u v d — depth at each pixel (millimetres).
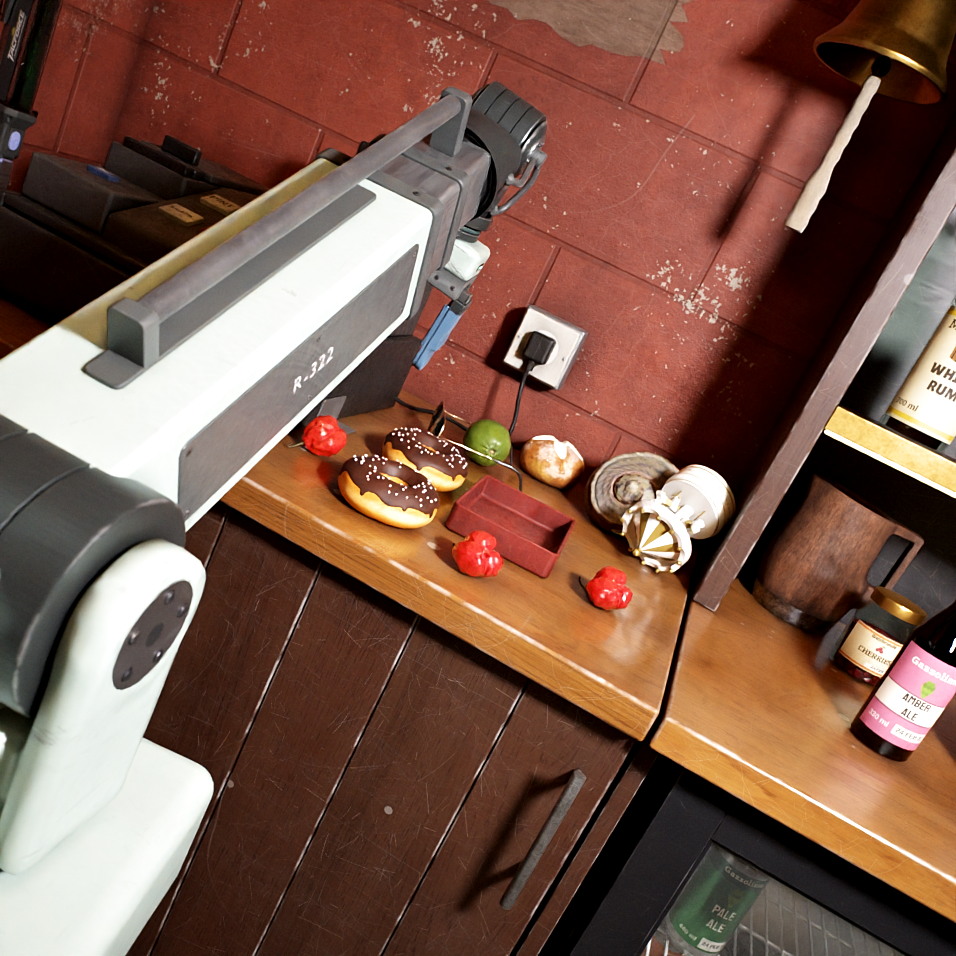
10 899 419
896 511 1277
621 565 1113
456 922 903
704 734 781
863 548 1162
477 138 743
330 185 565
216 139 1472
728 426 1332
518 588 898
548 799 853
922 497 1264
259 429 532
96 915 432
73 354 457
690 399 1340
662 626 979
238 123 1457
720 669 938
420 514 894
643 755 840
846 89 1215
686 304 1319
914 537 1183
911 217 1001
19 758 413
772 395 1308
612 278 1341
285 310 520
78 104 1422
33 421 423
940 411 1023
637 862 846
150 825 494
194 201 1084
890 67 1100
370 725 891
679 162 1288
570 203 1338
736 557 1083
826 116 1228
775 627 1158
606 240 1334
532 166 827
